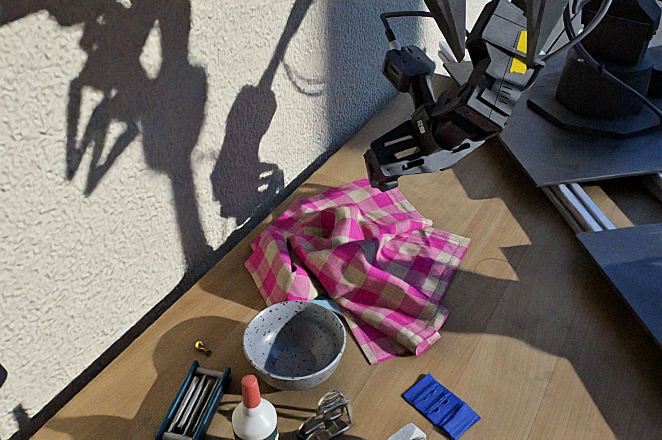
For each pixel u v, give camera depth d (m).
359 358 0.643
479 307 0.698
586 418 0.587
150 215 0.664
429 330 0.656
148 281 0.697
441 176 0.899
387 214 0.817
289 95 0.834
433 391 0.609
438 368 0.632
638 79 0.905
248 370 0.632
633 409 0.594
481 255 0.766
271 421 0.501
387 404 0.599
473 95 0.609
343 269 0.678
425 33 1.197
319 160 0.973
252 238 0.793
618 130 0.908
